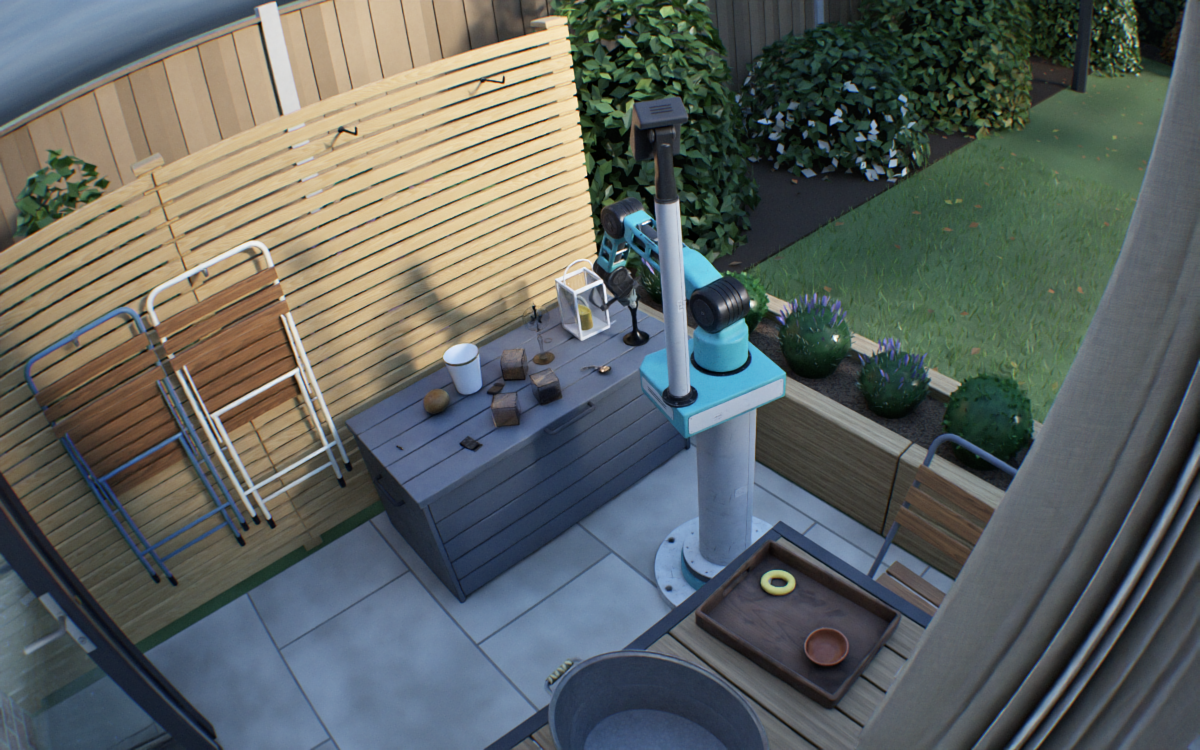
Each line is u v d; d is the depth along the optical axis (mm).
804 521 2643
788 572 1584
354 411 2637
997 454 2135
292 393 2391
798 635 1446
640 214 2019
